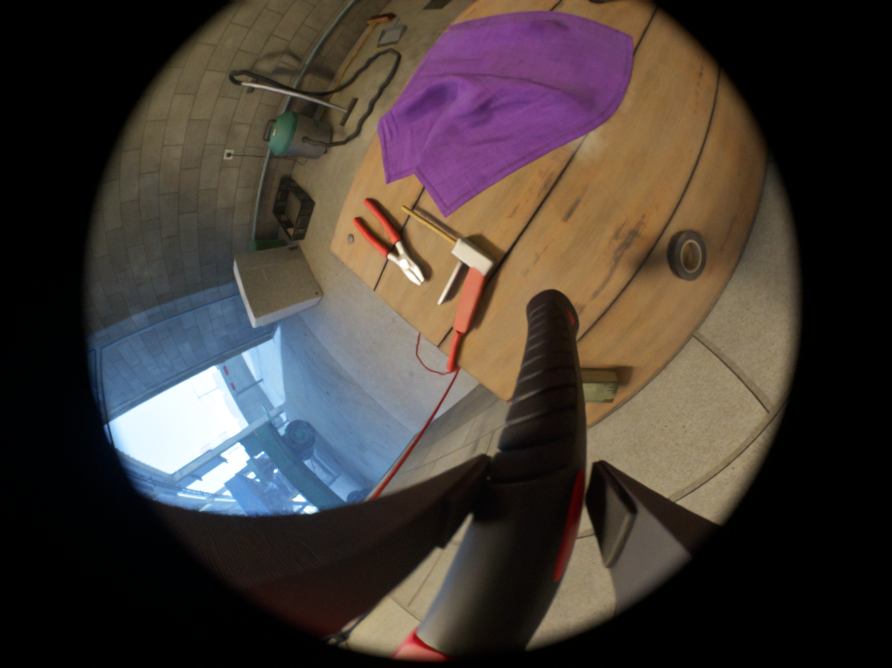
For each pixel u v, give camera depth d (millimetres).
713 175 86
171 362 1060
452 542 256
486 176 239
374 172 305
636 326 202
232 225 1349
